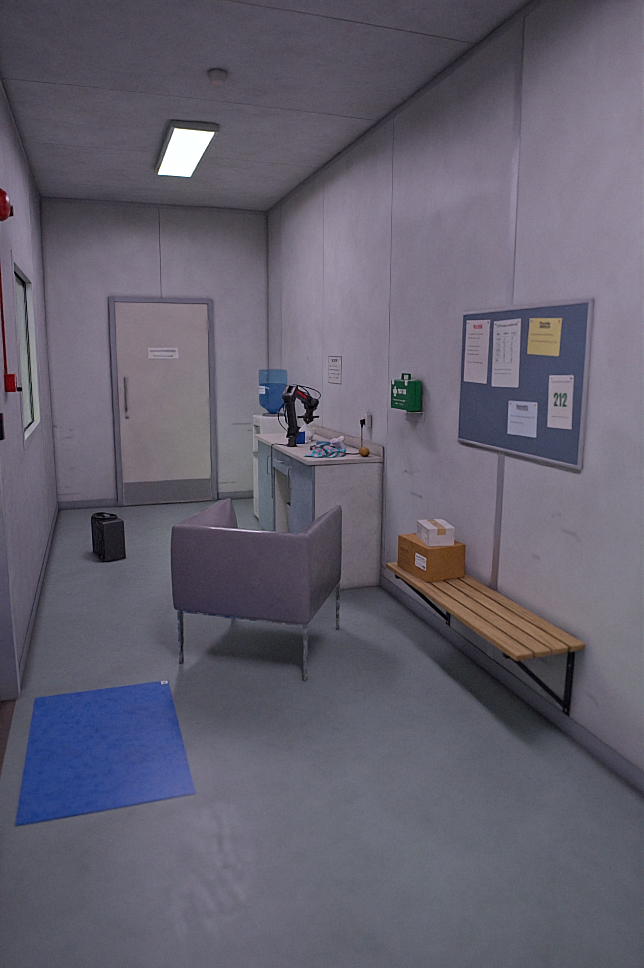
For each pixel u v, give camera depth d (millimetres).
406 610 4112
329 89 3665
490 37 2988
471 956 1703
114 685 3143
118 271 6507
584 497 2591
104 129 4318
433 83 3503
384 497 4425
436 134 3512
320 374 5534
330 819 2235
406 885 1947
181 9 2787
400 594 4247
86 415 6645
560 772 2491
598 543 2529
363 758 2585
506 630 2718
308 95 3754
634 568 2359
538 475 2859
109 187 5846
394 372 4176
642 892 1907
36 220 5704
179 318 6738
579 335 2549
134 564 4977
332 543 3493
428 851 2086
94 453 6732
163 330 6709
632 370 2319
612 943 1735
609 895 1899
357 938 1761
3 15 2807
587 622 2608
